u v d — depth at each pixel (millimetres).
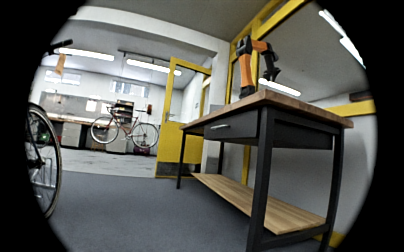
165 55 3952
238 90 5140
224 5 1896
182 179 2522
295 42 2520
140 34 2278
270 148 595
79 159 3014
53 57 4105
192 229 1009
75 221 841
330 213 762
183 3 1928
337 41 2191
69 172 1911
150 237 850
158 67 4543
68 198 1137
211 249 808
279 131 668
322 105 4684
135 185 1860
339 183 765
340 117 717
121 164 3220
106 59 4333
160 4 1964
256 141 820
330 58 2708
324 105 4617
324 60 2823
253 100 609
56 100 4825
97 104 5313
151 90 5990
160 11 2095
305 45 2536
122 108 5441
